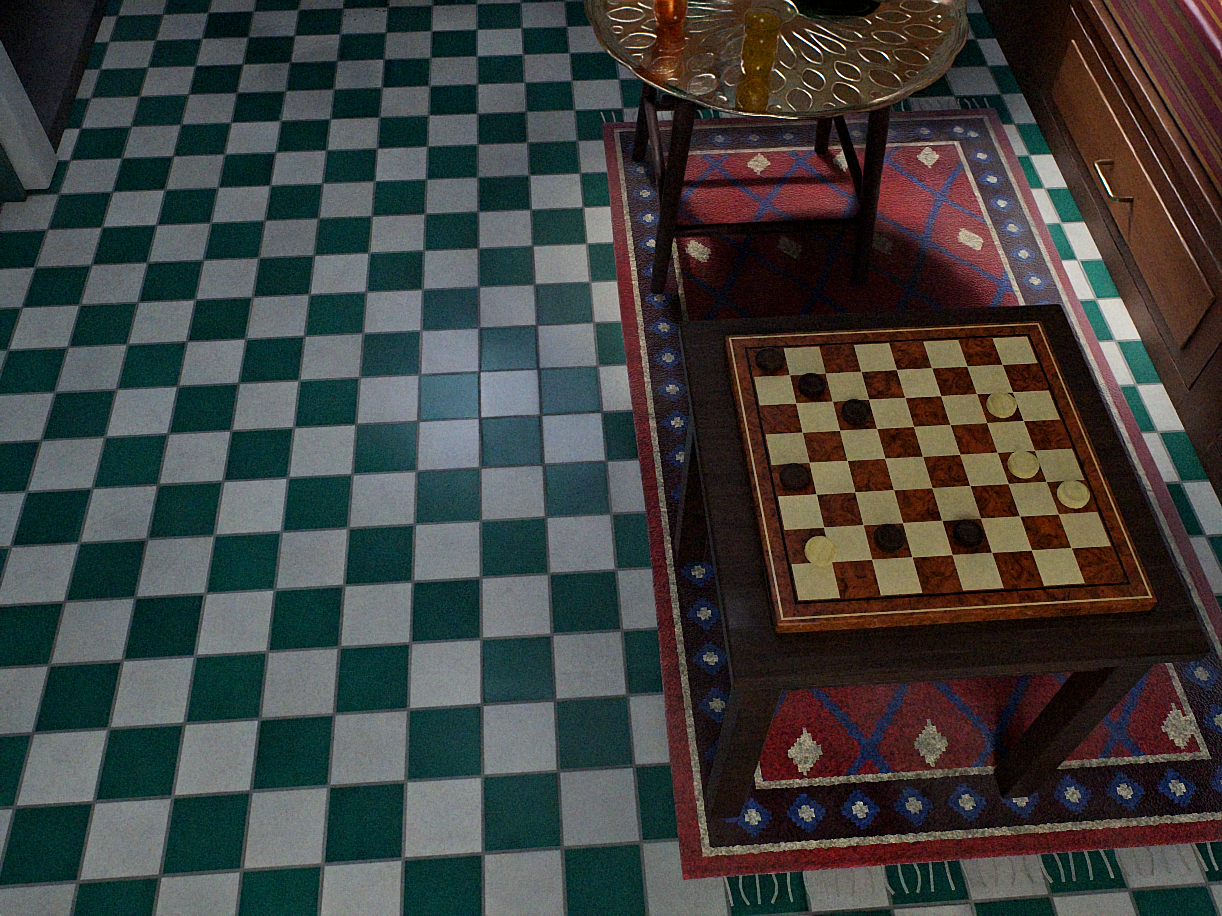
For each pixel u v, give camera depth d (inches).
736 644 41.25
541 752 57.78
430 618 62.35
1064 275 78.61
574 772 57.16
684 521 60.62
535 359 73.86
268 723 58.59
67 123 88.14
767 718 45.43
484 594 63.29
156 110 89.23
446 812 55.88
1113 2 77.46
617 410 71.34
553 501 67.12
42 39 91.83
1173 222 70.48
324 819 55.62
